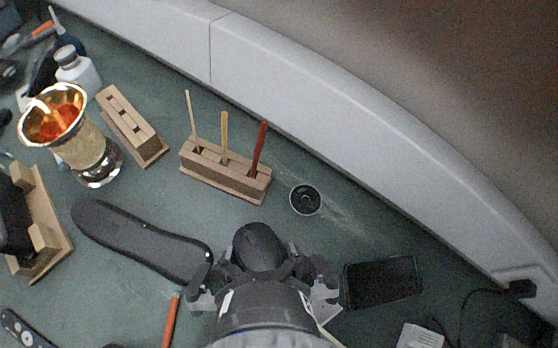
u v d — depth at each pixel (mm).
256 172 298
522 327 335
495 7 110
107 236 230
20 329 155
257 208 323
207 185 319
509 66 134
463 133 209
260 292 136
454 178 208
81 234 243
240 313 118
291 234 319
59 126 214
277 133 386
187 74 392
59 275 211
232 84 282
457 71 168
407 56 186
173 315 231
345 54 221
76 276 219
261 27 231
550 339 336
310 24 212
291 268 200
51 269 208
